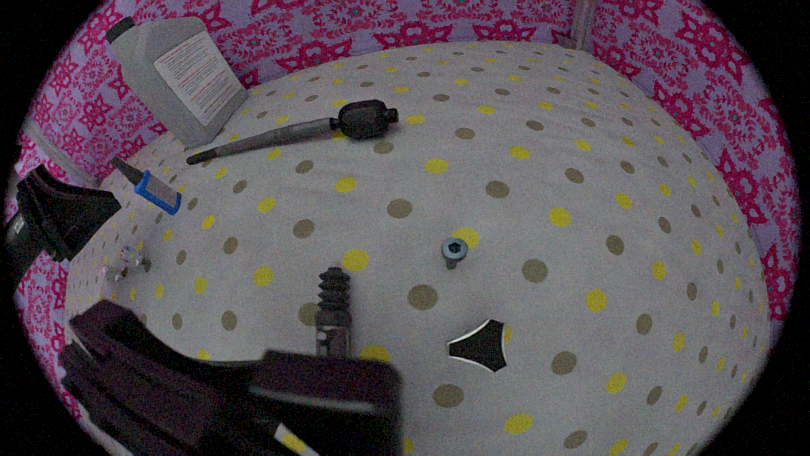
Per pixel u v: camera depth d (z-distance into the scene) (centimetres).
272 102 29.9
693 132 18.2
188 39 16.5
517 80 25.7
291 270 17.0
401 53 32.8
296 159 22.6
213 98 25.6
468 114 22.8
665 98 20.8
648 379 9.2
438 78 27.1
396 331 14.3
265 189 21.3
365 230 17.9
